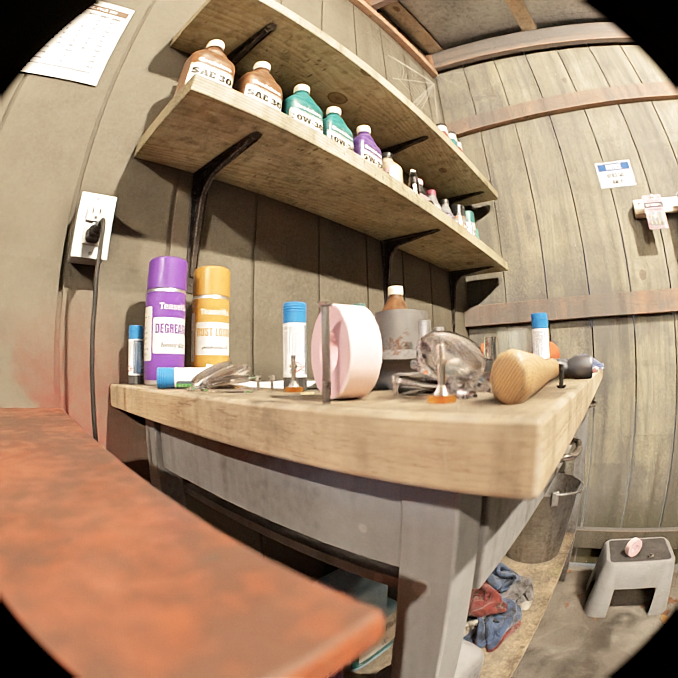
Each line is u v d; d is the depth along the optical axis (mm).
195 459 444
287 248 870
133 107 552
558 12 1059
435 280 1443
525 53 1369
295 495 319
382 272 1162
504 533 286
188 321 672
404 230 1068
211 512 675
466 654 413
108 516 100
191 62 505
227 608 62
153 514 110
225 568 80
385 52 1336
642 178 1086
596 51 1095
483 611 686
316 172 719
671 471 1001
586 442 1166
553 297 1407
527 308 1451
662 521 988
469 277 1671
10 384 406
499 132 1533
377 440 194
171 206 646
